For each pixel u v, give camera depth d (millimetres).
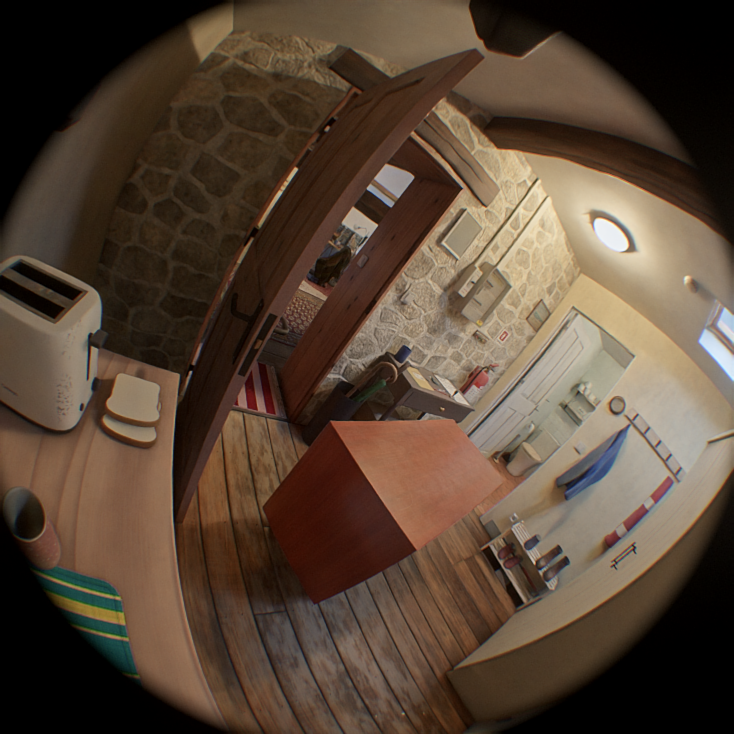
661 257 972
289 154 1043
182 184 936
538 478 2174
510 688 638
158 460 397
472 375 2448
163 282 1169
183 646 189
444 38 514
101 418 363
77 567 169
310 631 917
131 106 409
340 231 6647
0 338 156
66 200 397
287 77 787
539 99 700
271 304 612
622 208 997
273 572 1093
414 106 429
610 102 402
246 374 695
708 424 1042
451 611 1370
